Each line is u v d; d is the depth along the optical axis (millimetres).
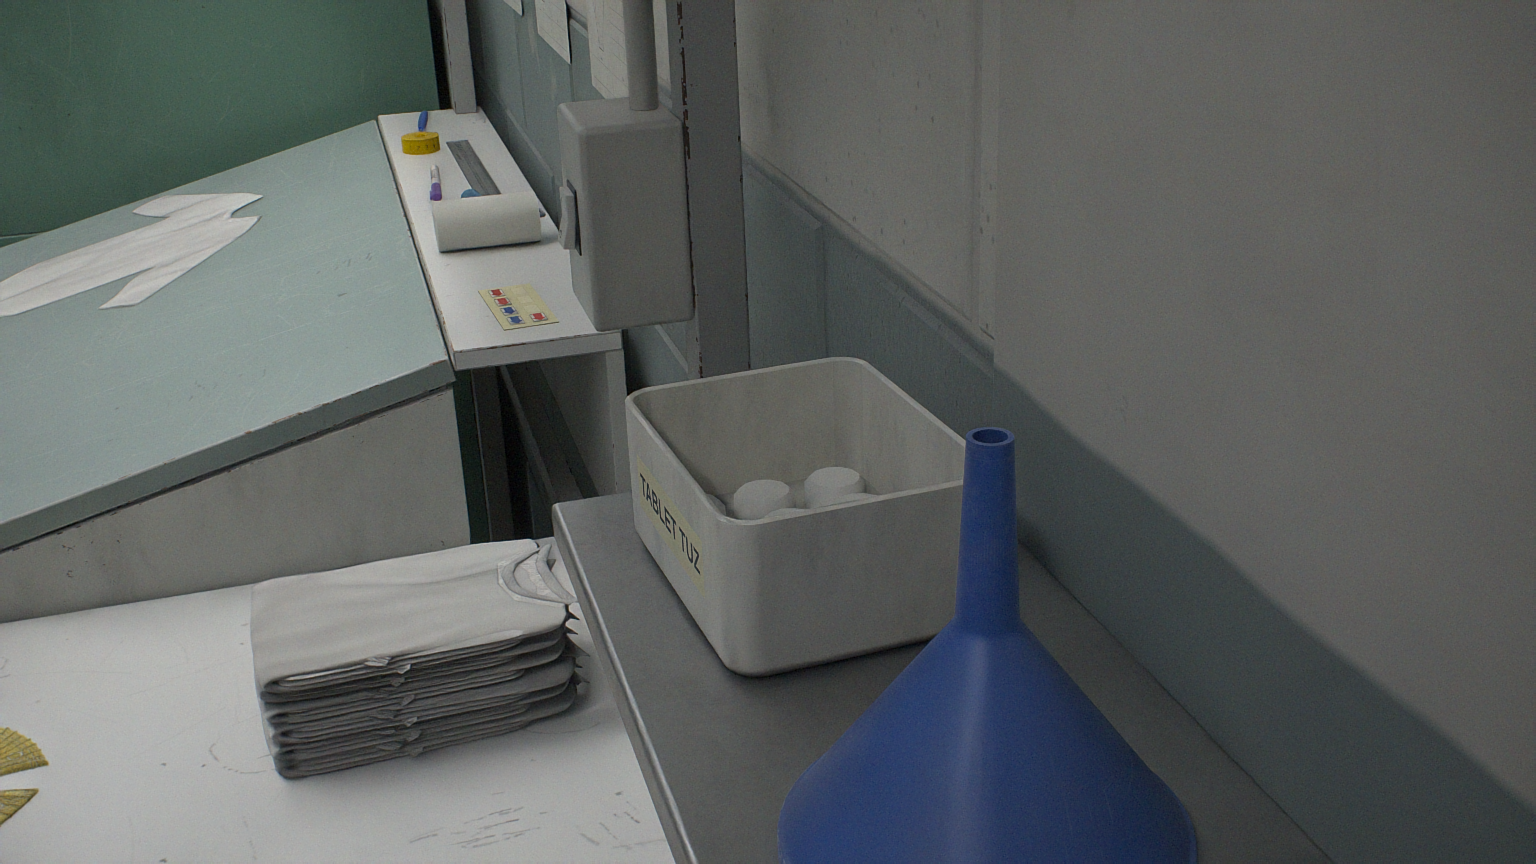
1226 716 489
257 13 2228
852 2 737
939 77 649
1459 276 359
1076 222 540
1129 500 531
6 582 1296
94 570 1312
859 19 732
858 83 745
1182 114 464
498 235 1589
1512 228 341
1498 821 373
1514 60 334
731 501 652
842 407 655
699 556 543
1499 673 365
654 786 494
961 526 412
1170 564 510
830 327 844
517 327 1374
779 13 853
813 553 524
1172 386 492
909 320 723
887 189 728
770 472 655
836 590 532
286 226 1849
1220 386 465
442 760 1097
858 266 784
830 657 541
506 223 1585
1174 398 492
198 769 1099
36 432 1447
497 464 2420
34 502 1296
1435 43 356
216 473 1315
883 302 755
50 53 2176
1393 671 404
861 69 739
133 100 2226
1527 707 358
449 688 1100
